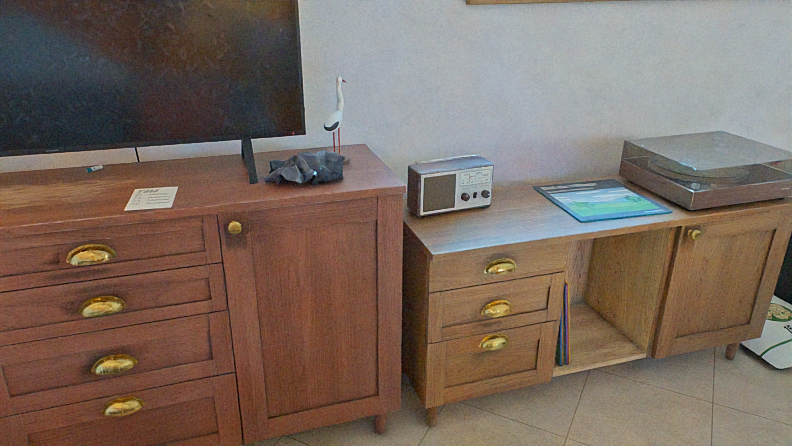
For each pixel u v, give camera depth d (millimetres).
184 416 1639
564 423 1986
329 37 1911
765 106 2576
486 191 1888
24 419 1494
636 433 1950
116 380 1529
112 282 1431
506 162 2288
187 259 1466
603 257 2273
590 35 2194
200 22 1477
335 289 1636
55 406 1510
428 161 1876
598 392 2129
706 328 2138
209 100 1551
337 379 1752
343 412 1795
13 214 1358
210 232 1458
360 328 1710
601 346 2144
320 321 1660
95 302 1425
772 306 2478
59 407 1510
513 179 2326
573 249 2306
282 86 1595
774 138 2661
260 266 1541
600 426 1976
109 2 1405
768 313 2430
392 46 1984
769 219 2014
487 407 2052
